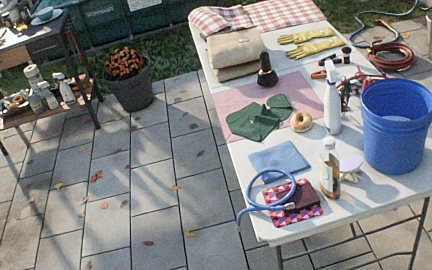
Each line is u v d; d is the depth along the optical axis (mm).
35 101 3063
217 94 1878
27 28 2888
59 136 3278
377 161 1297
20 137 3402
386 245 1918
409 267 1737
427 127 1176
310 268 1919
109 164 2856
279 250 1447
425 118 1139
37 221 2542
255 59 1906
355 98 1654
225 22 2279
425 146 1362
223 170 2638
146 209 2448
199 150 2779
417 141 1201
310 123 1549
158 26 4557
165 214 2387
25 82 4290
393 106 1367
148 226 2339
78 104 3104
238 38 2035
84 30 4370
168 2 4405
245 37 2020
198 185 2520
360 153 1406
